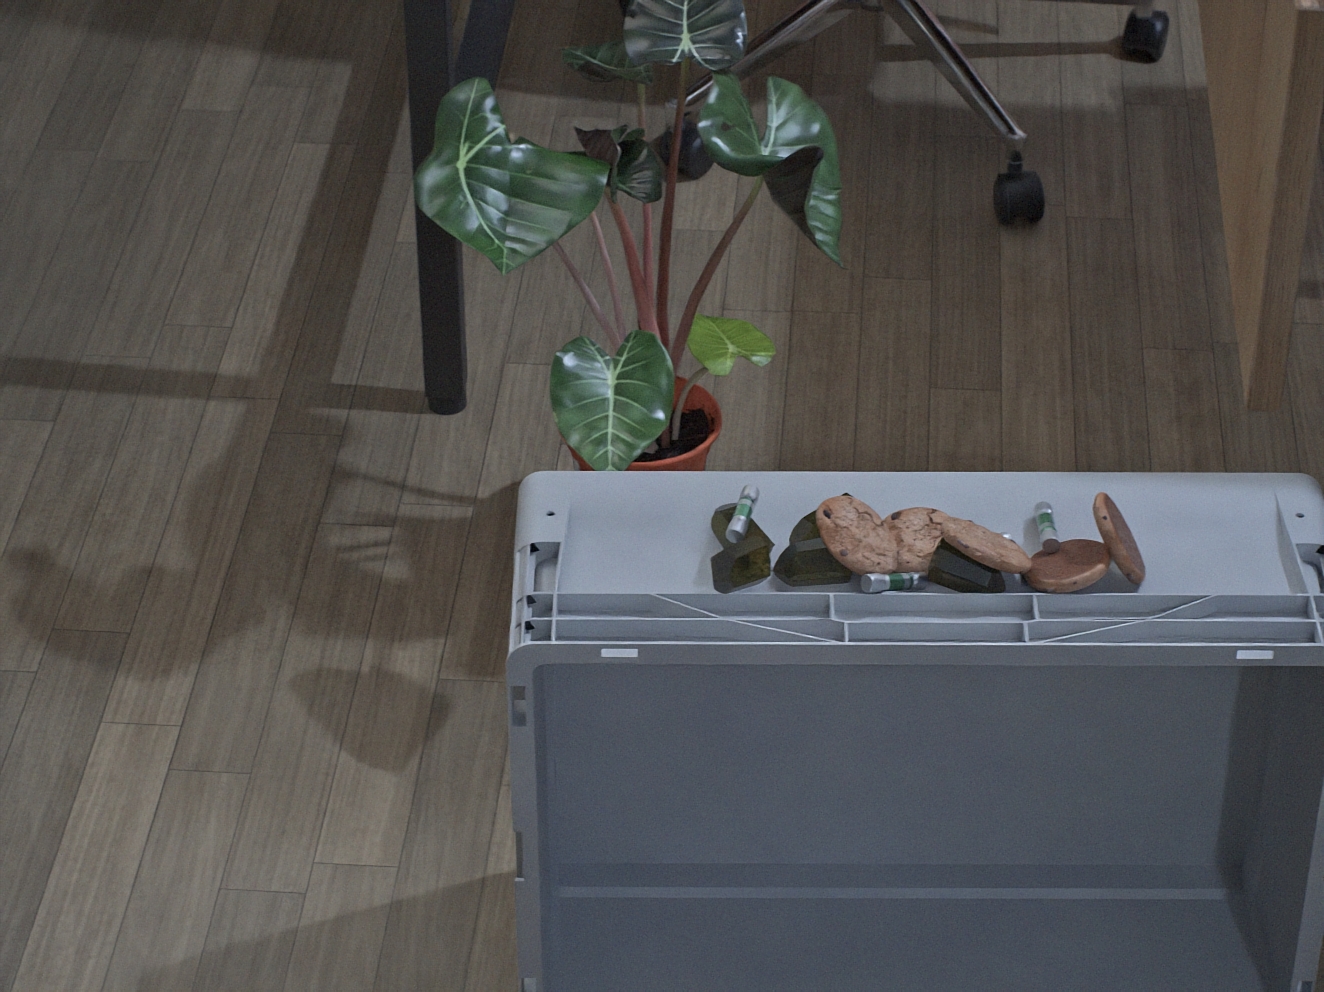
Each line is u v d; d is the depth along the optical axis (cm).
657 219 343.5
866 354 322.9
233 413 314.9
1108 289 332.4
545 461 308.4
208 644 286.4
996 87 366.1
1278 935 247.7
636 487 238.2
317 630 287.9
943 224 342.6
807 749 253.1
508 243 265.4
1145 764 253.7
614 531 235.7
